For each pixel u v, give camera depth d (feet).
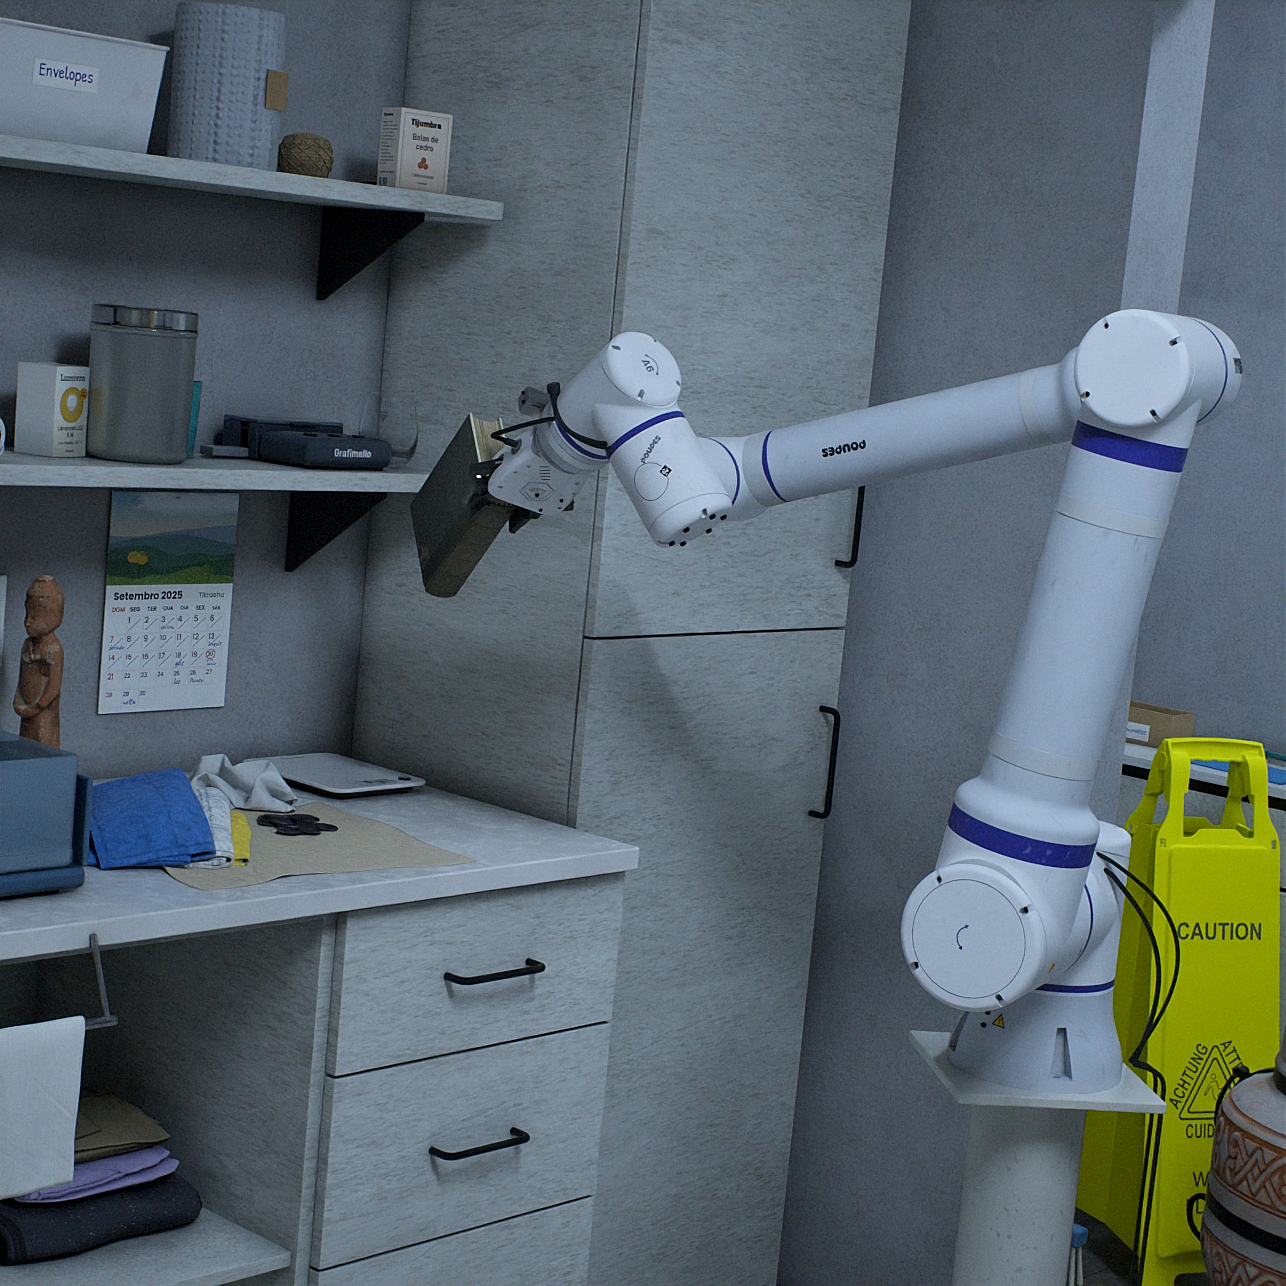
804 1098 12.836
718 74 11.041
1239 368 8.680
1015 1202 9.320
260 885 9.415
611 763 11.242
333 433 11.214
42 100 9.493
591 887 10.637
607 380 9.217
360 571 12.018
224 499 11.335
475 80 11.410
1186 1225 13.854
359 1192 9.919
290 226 11.384
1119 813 15.611
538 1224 10.729
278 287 11.389
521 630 11.322
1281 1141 12.184
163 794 9.752
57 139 9.584
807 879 12.436
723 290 11.290
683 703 11.538
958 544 12.070
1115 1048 9.309
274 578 11.639
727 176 11.189
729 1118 12.280
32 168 10.179
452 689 11.646
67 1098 8.534
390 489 11.027
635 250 10.834
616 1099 11.634
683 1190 12.105
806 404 11.846
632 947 11.547
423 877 9.814
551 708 11.208
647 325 10.963
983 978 8.573
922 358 12.180
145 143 9.882
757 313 11.485
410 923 9.890
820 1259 12.799
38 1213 9.555
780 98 11.367
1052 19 11.613
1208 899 13.964
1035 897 8.532
